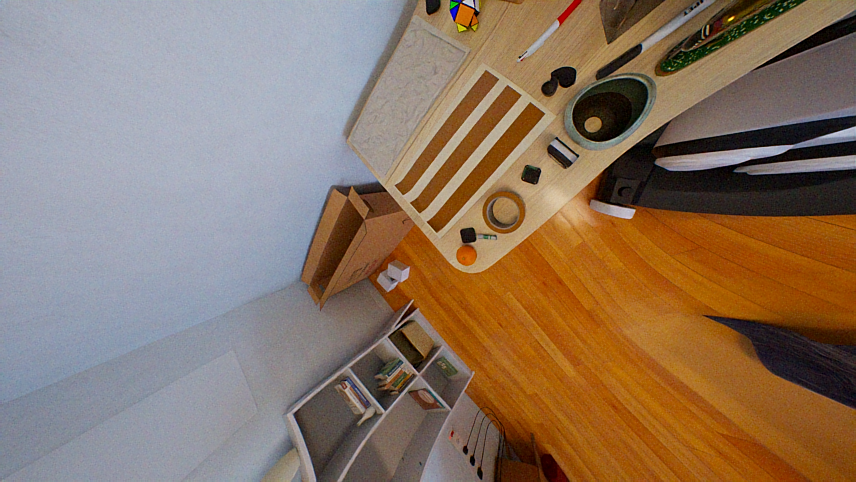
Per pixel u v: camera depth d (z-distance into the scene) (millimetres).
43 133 410
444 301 1664
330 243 1309
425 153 626
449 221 637
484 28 444
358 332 1699
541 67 406
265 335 1247
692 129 403
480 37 454
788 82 354
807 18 288
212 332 1101
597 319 1056
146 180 496
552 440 1393
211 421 942
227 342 1108
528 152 477
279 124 601
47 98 388
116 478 845
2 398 851
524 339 1351
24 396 883
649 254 868
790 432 857
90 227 528
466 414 1653
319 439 1049
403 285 1874
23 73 371
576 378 1188
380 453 1150
